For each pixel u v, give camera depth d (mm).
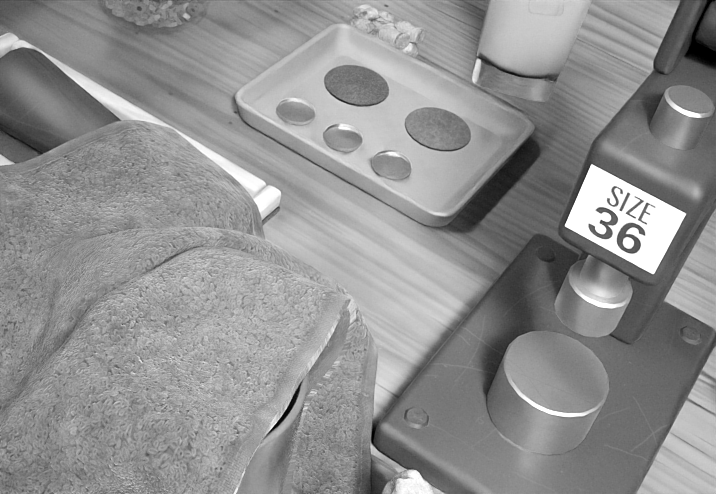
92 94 606
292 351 388
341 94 663
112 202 517
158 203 522
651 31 736
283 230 577
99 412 353
